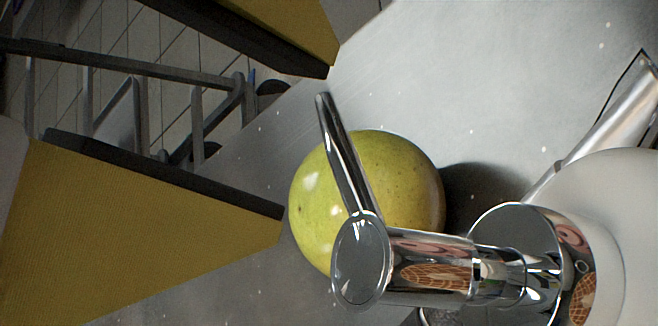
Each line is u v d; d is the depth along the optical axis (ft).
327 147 0.601
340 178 0.587
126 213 0.304
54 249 0.283
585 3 1.197
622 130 1.038
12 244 0.268
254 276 1.930
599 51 1.175
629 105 1.026
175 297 2.262
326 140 0.603
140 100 6.751
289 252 1.817
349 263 0.564
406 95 1.527
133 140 6.773
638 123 1.024
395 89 1.554
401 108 1.537
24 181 0.265
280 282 1.840
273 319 1.855
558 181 0.699
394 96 1.555
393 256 0.536
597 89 1.177
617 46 1.149
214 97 8.969
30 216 0.271
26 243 0.272
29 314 0.282
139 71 6.673
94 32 12.447
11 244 0.268
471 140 1.386
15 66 16.457
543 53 1.263
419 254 0.551
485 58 1.366
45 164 0.269
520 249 0.610
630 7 1.130
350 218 0.564
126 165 0.312
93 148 0.299
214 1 0.319
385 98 1.577
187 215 0.329
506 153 1.321
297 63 0.360
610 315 0.611
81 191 0.285
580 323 0.599
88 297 0.301
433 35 1.473
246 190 1.983
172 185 0.318
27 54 6.219
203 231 0.339
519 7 1.306
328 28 0.363
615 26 1.152
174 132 9.746
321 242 1.323
